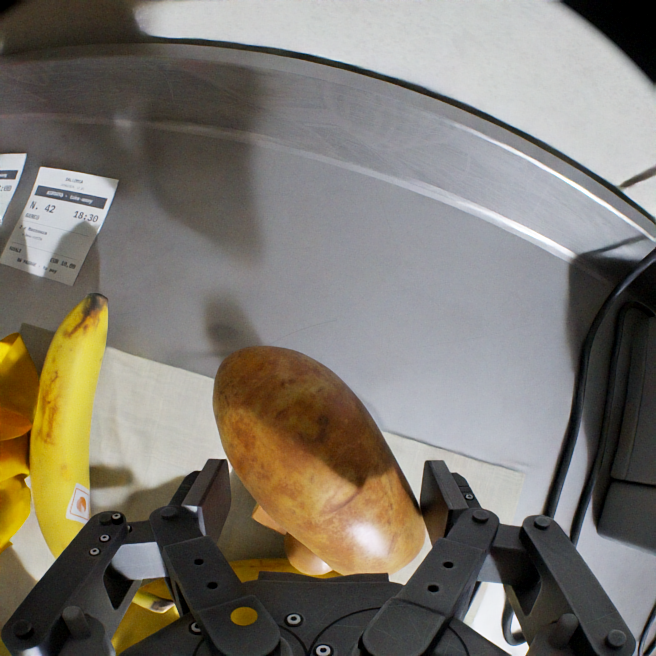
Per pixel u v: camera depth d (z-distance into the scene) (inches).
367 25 6.82
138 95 9.46
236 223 10.74
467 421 10.67
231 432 5.50
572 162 8.61
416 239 10.87
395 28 6.66
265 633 2.64
